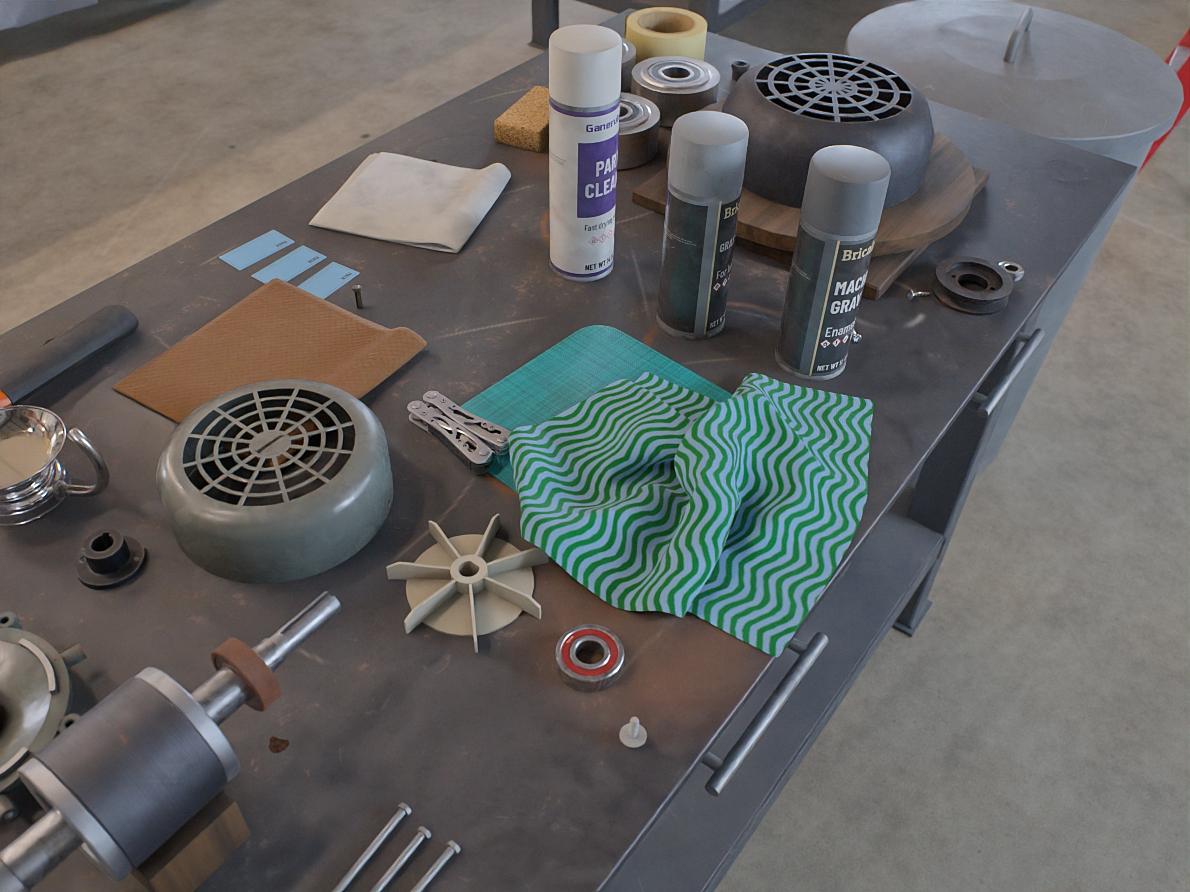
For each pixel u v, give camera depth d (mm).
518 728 682
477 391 924
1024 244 1117
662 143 1262
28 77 3300
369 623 740
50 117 3104
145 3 3755
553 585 768
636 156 1205
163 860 568
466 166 1212
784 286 1050
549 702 697
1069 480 2074
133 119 3101
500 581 765
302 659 717
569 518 778
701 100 1273
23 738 646
